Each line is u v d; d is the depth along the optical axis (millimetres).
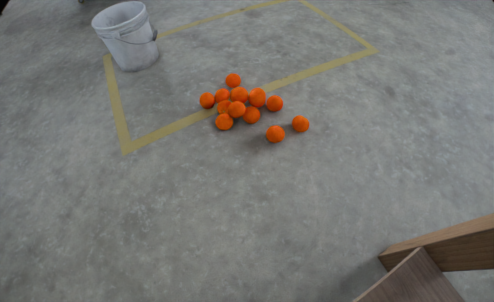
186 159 796
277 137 775
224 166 779
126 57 965
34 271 604
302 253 635
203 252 642
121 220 690
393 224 664
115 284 594
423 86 974
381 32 1207
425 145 806
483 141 813
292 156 792
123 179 762
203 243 655
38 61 1177
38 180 766
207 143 827
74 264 618
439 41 1182
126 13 976
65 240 654
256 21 1252
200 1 1424
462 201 689
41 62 1169
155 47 1055
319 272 607
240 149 811
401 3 1429
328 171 761
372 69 1027
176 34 1209
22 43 1311
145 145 830
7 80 1102
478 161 766
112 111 925
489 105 916
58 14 1501
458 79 1007
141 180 759
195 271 616
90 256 632
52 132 883
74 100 977
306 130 817
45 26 1413
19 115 949
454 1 1493
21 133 890
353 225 669
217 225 681
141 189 742
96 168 786
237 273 612
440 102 922
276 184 743
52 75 1093
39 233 664
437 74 1022
